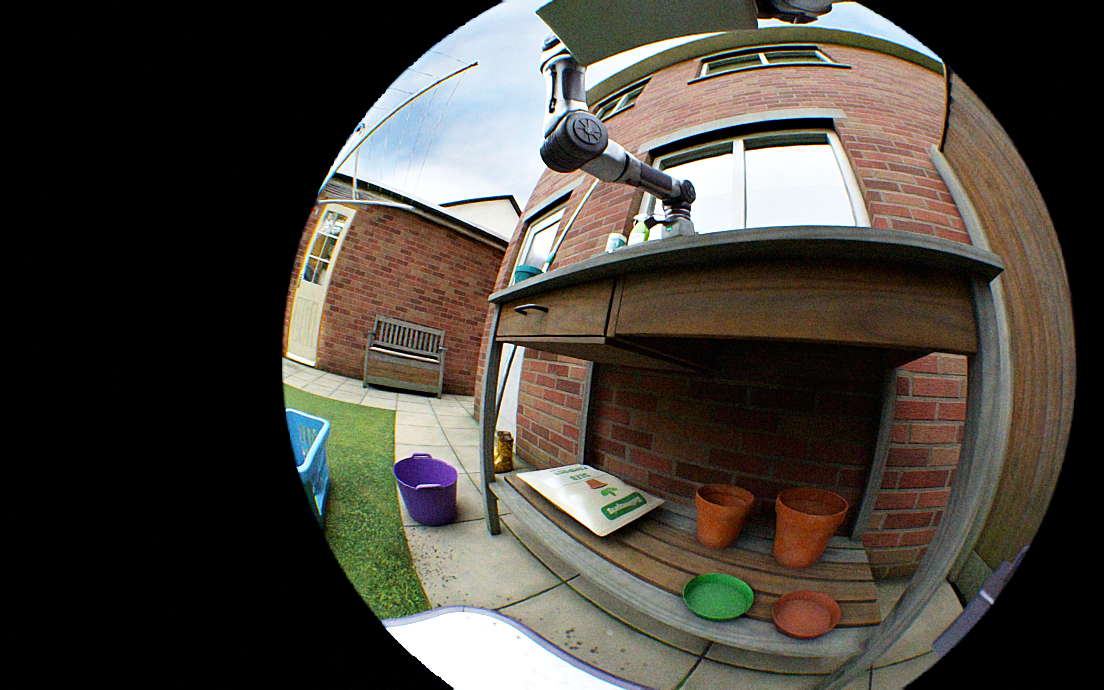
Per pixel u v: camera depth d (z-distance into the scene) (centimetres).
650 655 27.3
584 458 100.6
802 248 25.8
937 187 47.0
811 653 14.6
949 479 40.1
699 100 120.2
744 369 76.9
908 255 19.2
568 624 32.1
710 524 53.7
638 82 188.3
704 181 126.0
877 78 49.7
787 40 89.4
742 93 103.2
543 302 51.9
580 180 161.6
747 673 20.4
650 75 182.4
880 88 51.5
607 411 106.1
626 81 200.0
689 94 128.2
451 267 238.4
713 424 83.7
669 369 85.6
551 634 26.5
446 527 46.2
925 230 53.2
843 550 45.4
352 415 56.5
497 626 12.3
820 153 93.7
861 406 62.3
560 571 52.9
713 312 32.2
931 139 41.6
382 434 70.5
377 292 134.6
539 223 200.1
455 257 240.7
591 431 104.5
